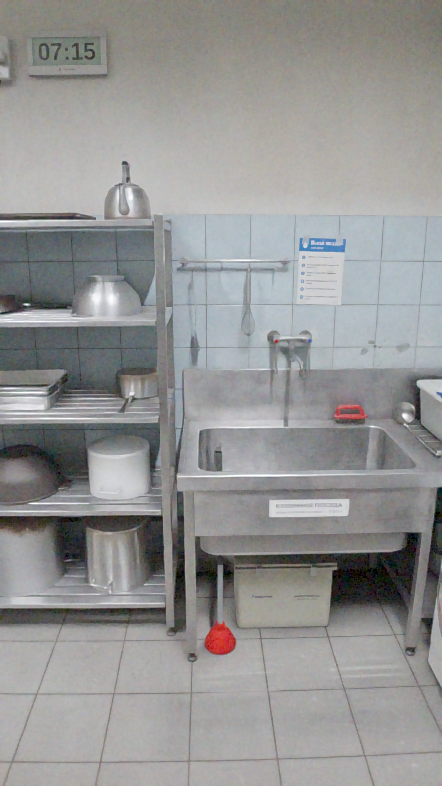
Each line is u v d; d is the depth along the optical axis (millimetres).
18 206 2383
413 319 2562
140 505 2283
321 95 2293
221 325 2547
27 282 2472
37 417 2136
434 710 1997
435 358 2615
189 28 2211
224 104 2294
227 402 2623
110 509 2248
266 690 2105
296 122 2320
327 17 2212
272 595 2408
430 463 2121
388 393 2631
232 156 2351
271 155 2354
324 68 2265
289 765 1787
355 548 2163
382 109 2313
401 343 2591
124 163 2074
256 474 1998
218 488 2000
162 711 2006
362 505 2048
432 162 2376
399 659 2257
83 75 2239
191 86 2272
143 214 2107
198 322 2541
